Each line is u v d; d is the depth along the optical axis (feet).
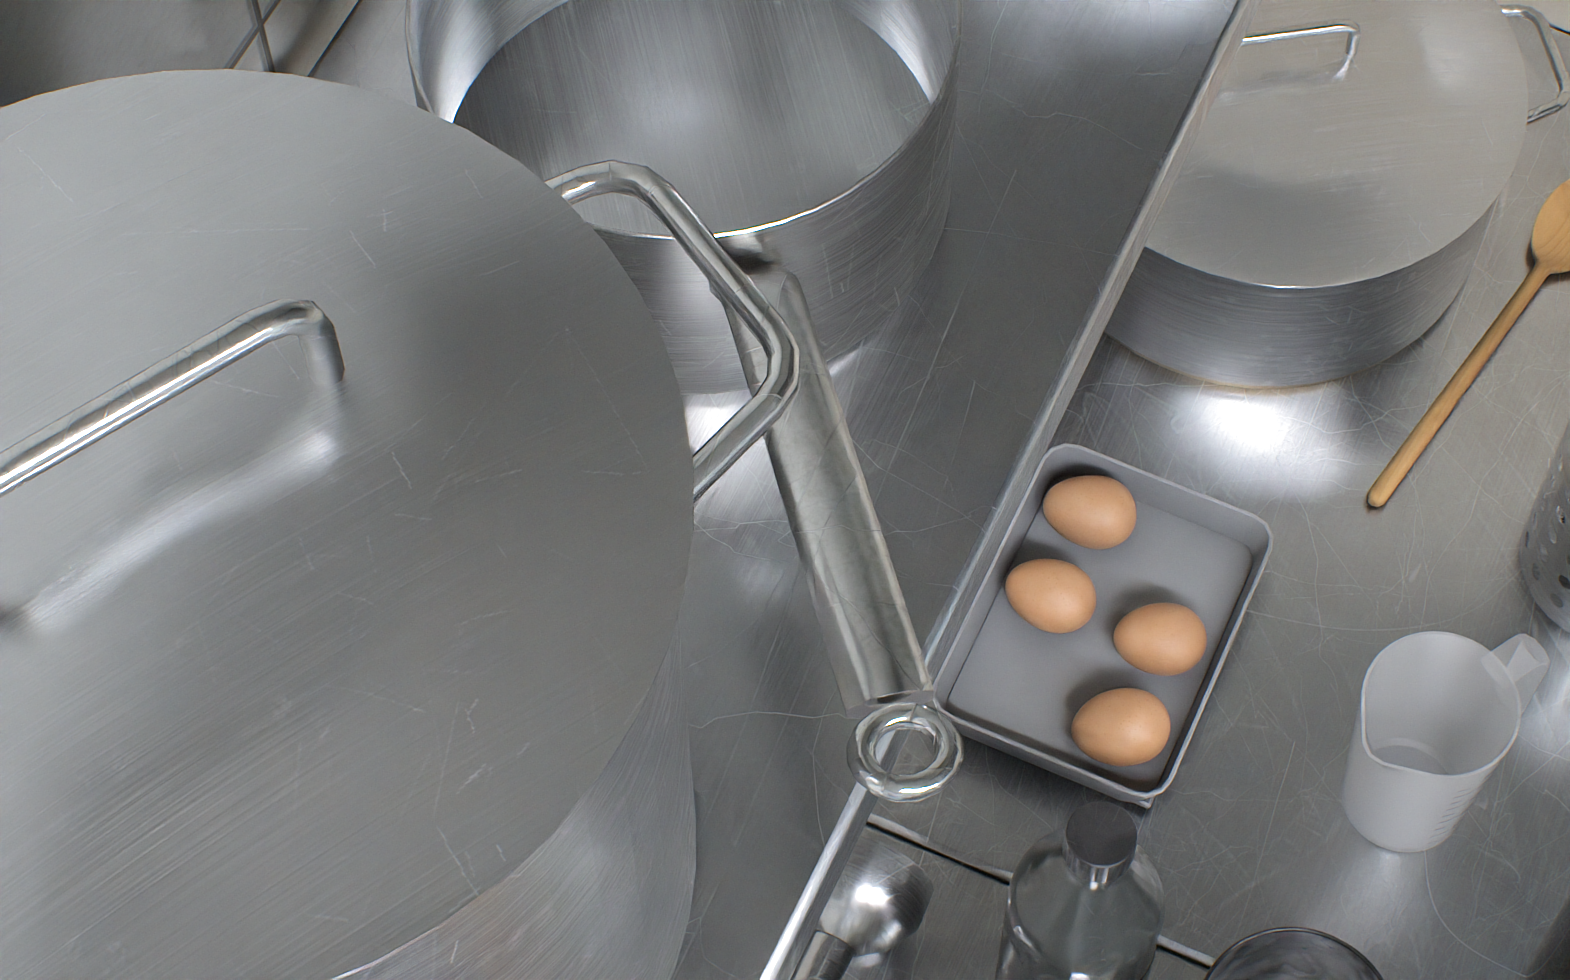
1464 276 6.182
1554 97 6.504
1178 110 3.070
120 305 2.117
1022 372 2.915
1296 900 5.585
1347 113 5.896
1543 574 5.800
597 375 2.127
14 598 2.001
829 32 3.097
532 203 2.207
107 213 2.167
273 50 3.131
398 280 2.140
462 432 2.075
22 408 2.073
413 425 2.073
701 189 2.999
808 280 2.762
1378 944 5.541
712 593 2.795
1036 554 5.899
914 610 2.787
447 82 2.994
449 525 2.038
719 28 3.099
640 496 2.084
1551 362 6.169
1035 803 5.681
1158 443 6.069
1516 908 5.576
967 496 2.847
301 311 2.005
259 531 2.025
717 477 2.234
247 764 1.953
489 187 2.213
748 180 3.005
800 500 2.448
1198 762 5.723
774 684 2.749
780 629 2.777
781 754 2.715
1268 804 5.680
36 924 1.920
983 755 5.729
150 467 2.043
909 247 2.865
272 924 1.925
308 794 1.951
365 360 2.098
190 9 2.917
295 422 2.068
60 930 1.919
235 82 2.262
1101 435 6.078
